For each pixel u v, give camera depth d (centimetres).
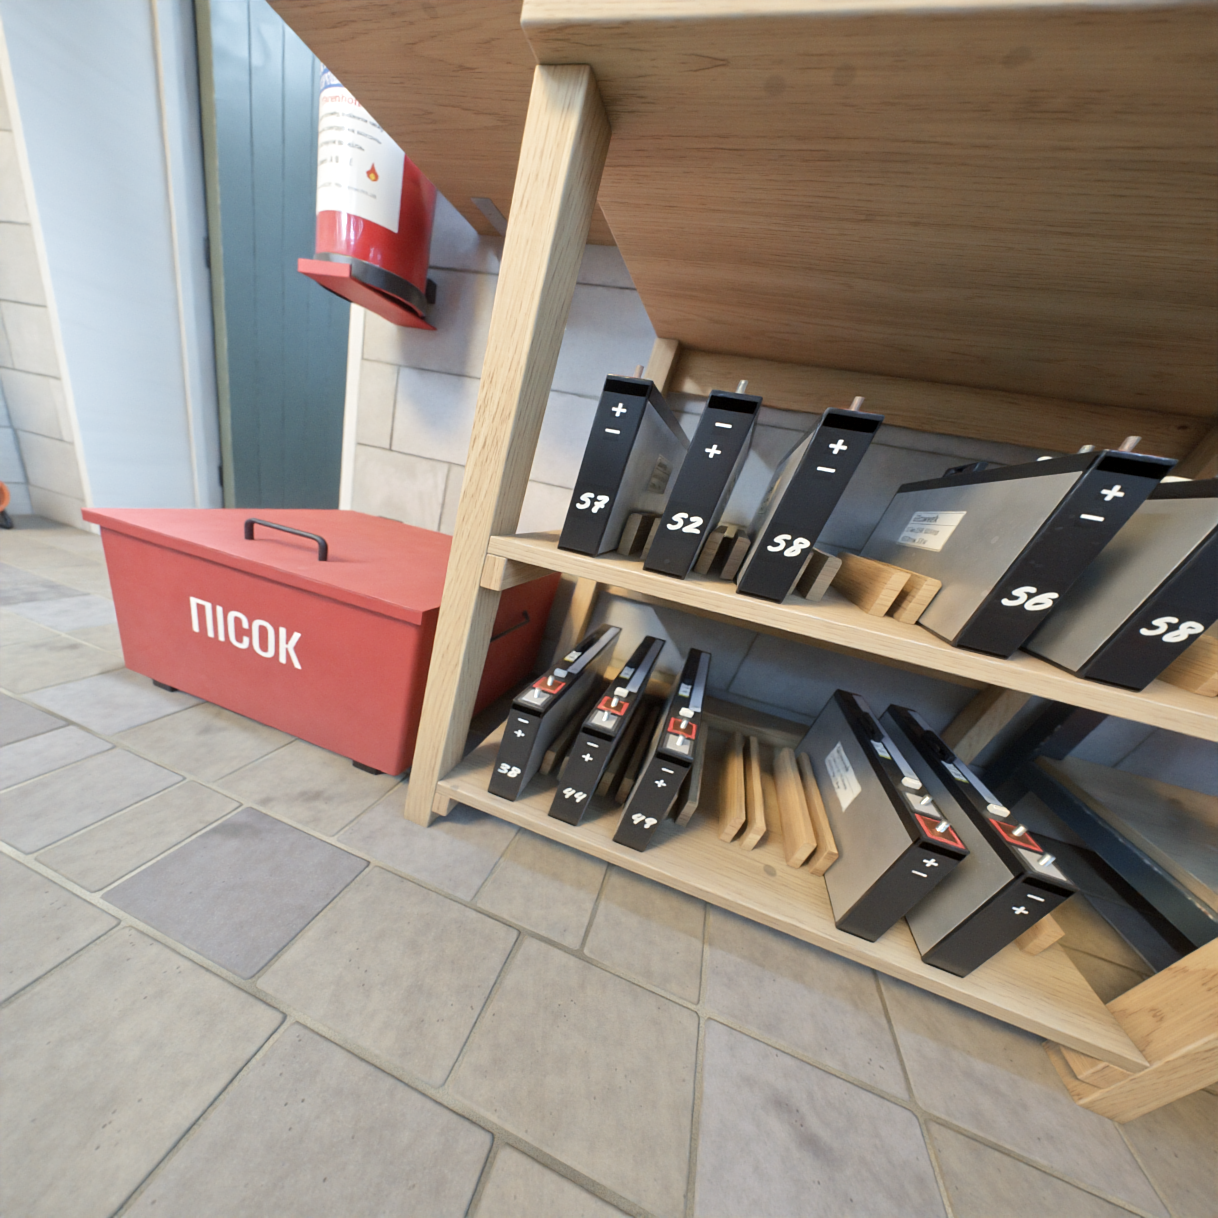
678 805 49.1
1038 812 70.4
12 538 104.4
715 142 25.9
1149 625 24.5
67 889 35.8
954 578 31.0
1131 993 35.0
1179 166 21.6
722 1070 32.9
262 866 40.7
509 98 40.4
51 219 90.8
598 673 62.9
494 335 28.6
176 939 33.9
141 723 55.1
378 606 42.4
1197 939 38.5
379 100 43.9
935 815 35.7
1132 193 23.6
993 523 29.3
